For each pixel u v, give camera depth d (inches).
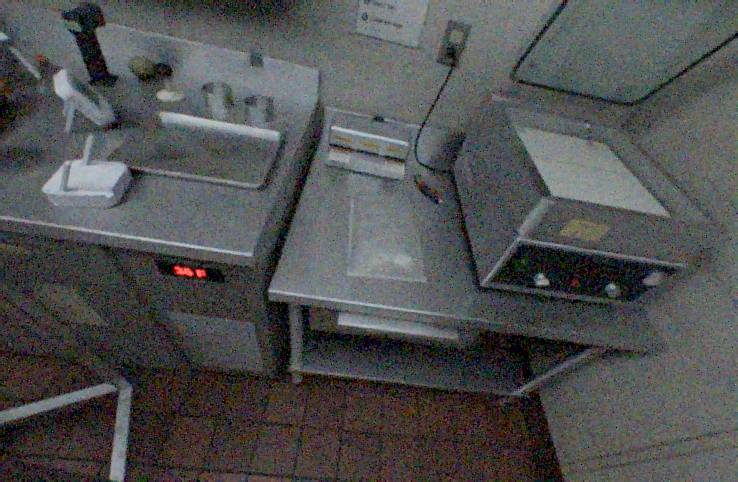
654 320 34.65
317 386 50.82
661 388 32.81
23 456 38.99
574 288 30.04
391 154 40.12
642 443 33.81
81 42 31.92
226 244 23.43
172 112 33.72
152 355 40.08
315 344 47.47
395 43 37.16
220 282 27.39
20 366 45.17
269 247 28.21
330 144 39.62
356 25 36.01
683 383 30.90
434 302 29.14
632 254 26.48
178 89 37.16
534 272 28.37
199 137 31.42
